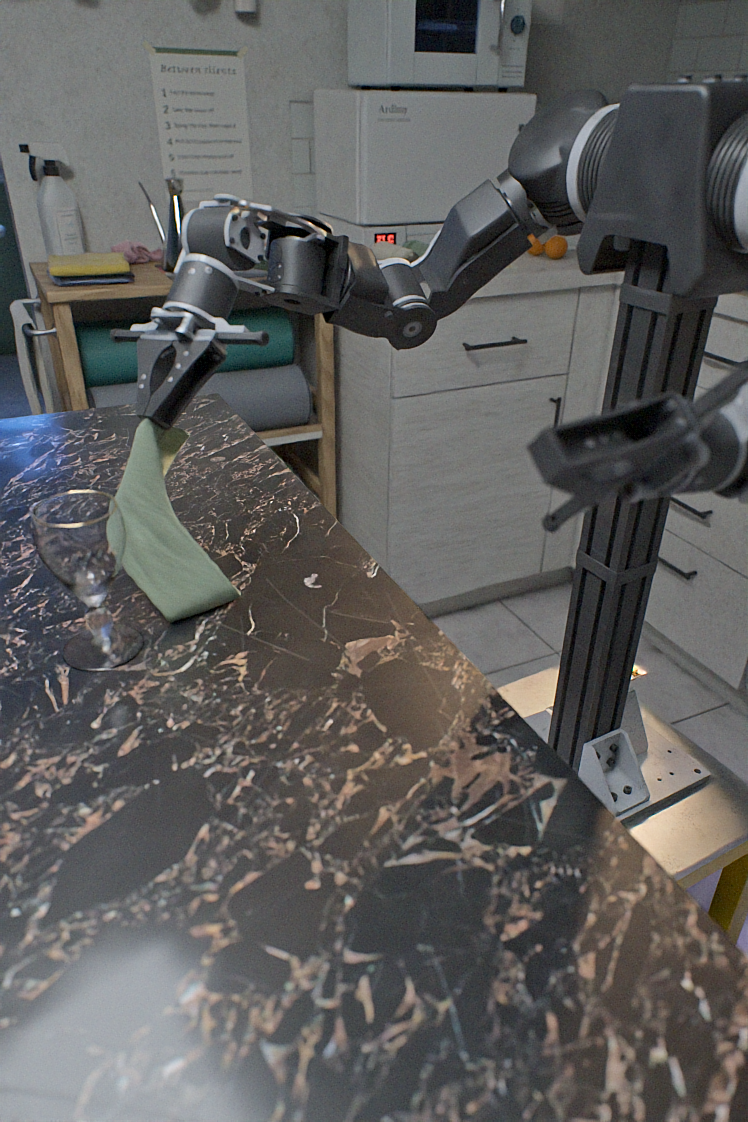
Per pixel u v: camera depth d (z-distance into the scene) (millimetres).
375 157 1751
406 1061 421
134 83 1772
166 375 743
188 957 468
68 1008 443
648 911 499
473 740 626
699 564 1813
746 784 1041
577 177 752
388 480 1870
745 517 1671
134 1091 407
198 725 636
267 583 821
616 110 740
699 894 1454
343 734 630
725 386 447
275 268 796
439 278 875
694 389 789
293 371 1934
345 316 836
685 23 2236
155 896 503
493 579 2145
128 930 483
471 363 1795
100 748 613
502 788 584
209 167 1909
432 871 521
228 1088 409
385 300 852
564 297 1821
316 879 514
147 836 542
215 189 1938
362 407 1911
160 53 1768
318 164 1954
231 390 1859
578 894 509
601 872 523
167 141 1849
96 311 1950
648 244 724
